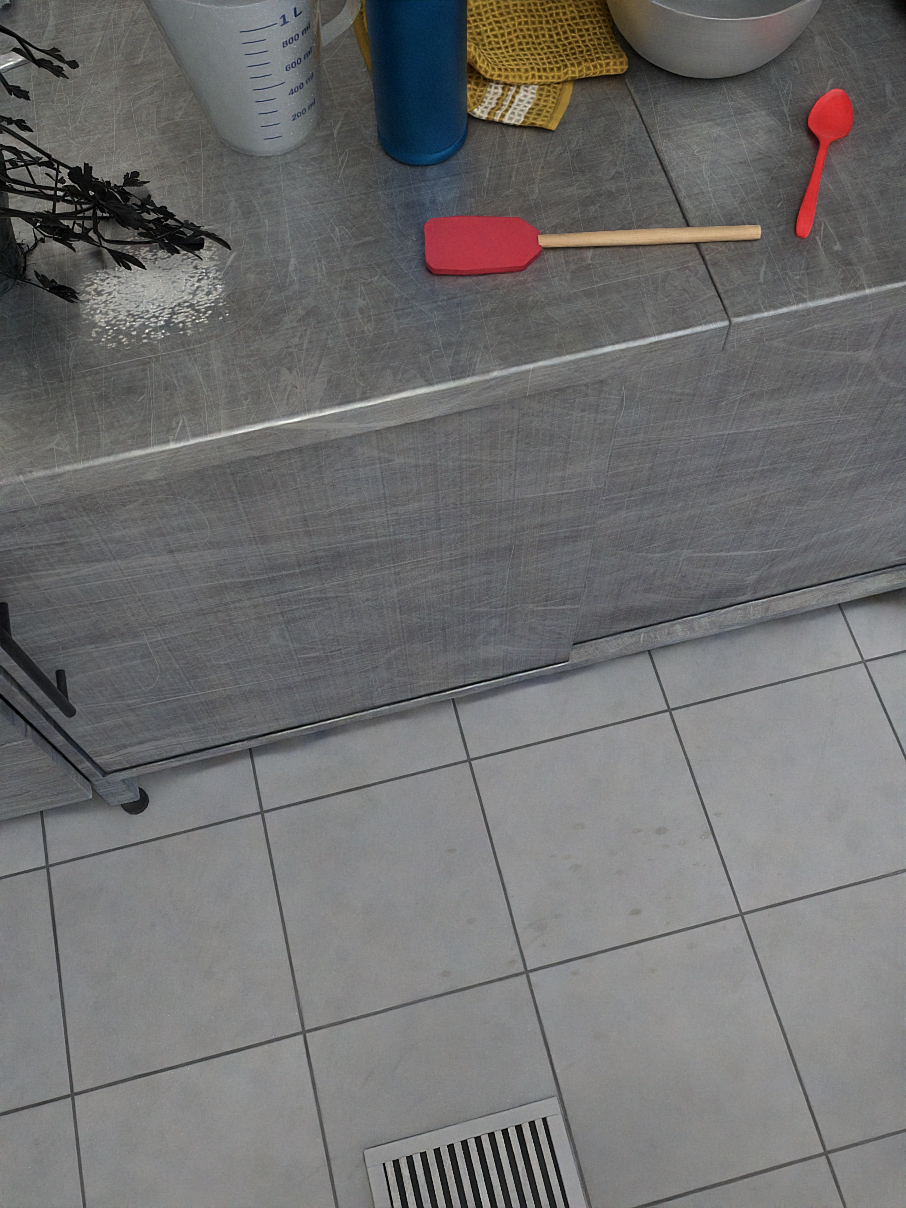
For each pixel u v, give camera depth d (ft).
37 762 4.321
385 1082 4.952
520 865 5.324
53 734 4.313
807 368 3.514
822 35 3.338
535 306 2.955
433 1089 4.939
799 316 2.978
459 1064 4.978
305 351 2.906
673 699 5.645
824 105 3.191
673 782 5.475
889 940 5.168
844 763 5.504
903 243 3.024
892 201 3.082
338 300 2.971
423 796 5.462
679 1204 4.750
